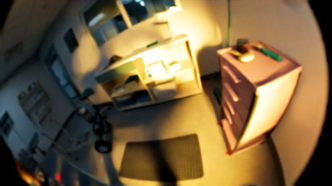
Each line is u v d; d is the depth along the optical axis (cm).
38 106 150.6
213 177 57.3
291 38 20.2
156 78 140.7
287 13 15.3
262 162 41.5
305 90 15.0
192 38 139.5
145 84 147.5
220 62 61.5
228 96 61.1
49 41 145.7
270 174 26.2
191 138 100.9
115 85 181.6
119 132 147.2
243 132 40.2
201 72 167.6
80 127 195.3
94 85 203.9
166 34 140.2
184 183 62.7
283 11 17.6
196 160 78.0
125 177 80.6
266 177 27.0
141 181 74.6
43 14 72.2
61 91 234.6
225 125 88.1
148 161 93.6
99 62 172.3
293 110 25.2
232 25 86.2
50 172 18.0
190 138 101.4
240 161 56.6
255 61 38.7
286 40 24.9
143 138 124.6
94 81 197.8
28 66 127.7
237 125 49.8
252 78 32.2
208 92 148.7
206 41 139.1
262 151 49.6
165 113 149.2
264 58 36.8
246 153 59.1
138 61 145.1
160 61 144.9
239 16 66.0
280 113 33.2
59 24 126.4
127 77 183.7
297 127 18.4
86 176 19.9
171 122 131.5
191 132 108.0
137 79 149.8
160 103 168.8
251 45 52.6
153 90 154.9
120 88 165.2
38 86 162.9
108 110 214.1
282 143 30.3
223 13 92.6
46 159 26.2
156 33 140.4
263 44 45.9
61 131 204.8
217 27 125.1
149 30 138.6
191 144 94.9
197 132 104.8
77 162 106.7
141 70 147.1
